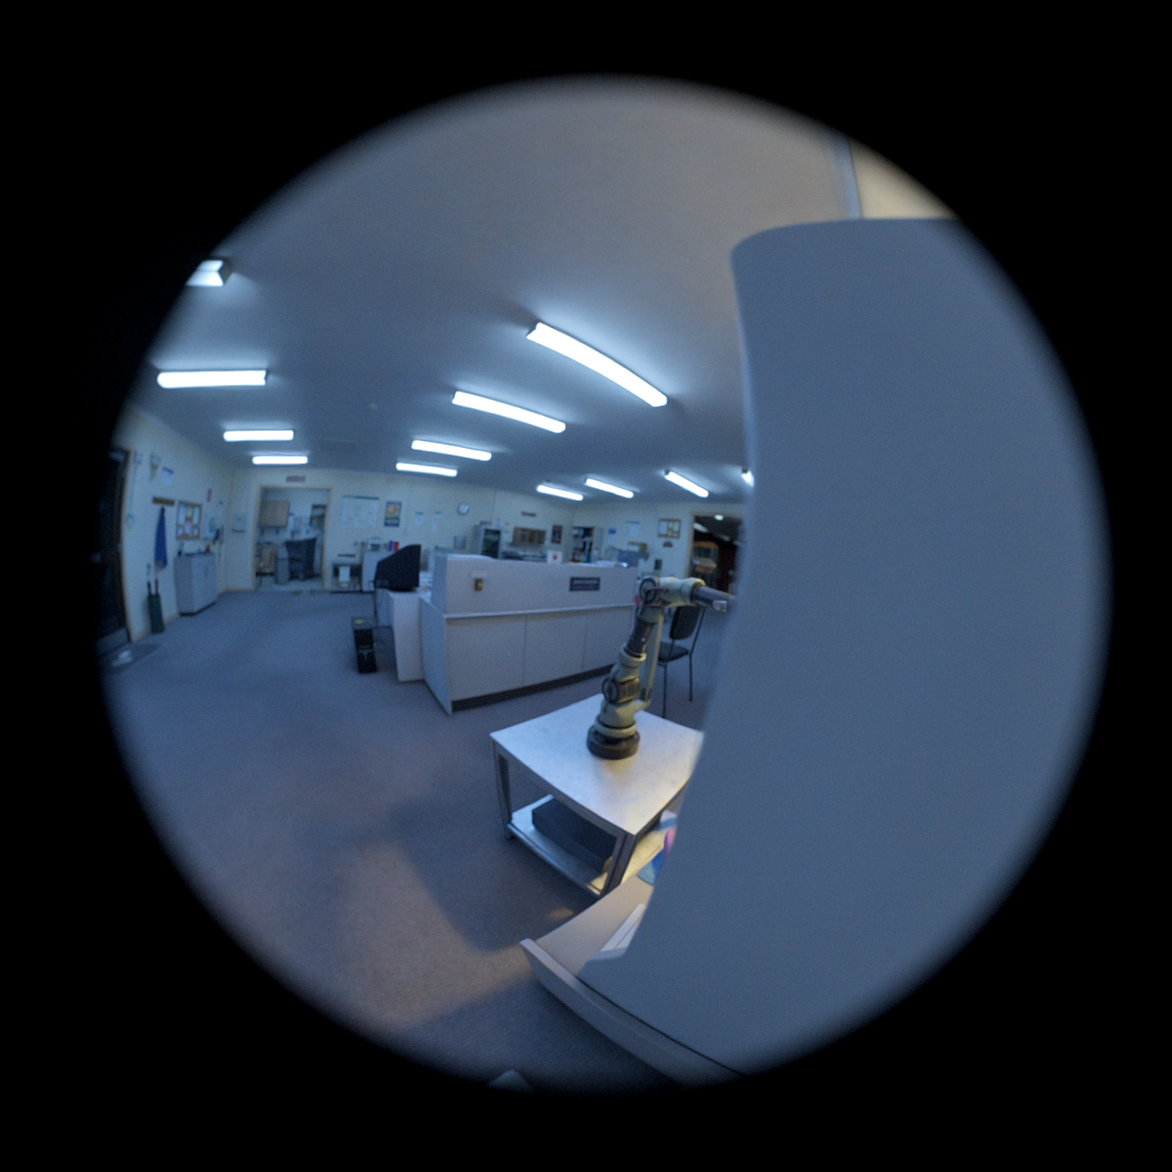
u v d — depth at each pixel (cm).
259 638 162.9
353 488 465.1
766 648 5.3
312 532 569.7
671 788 68.3
